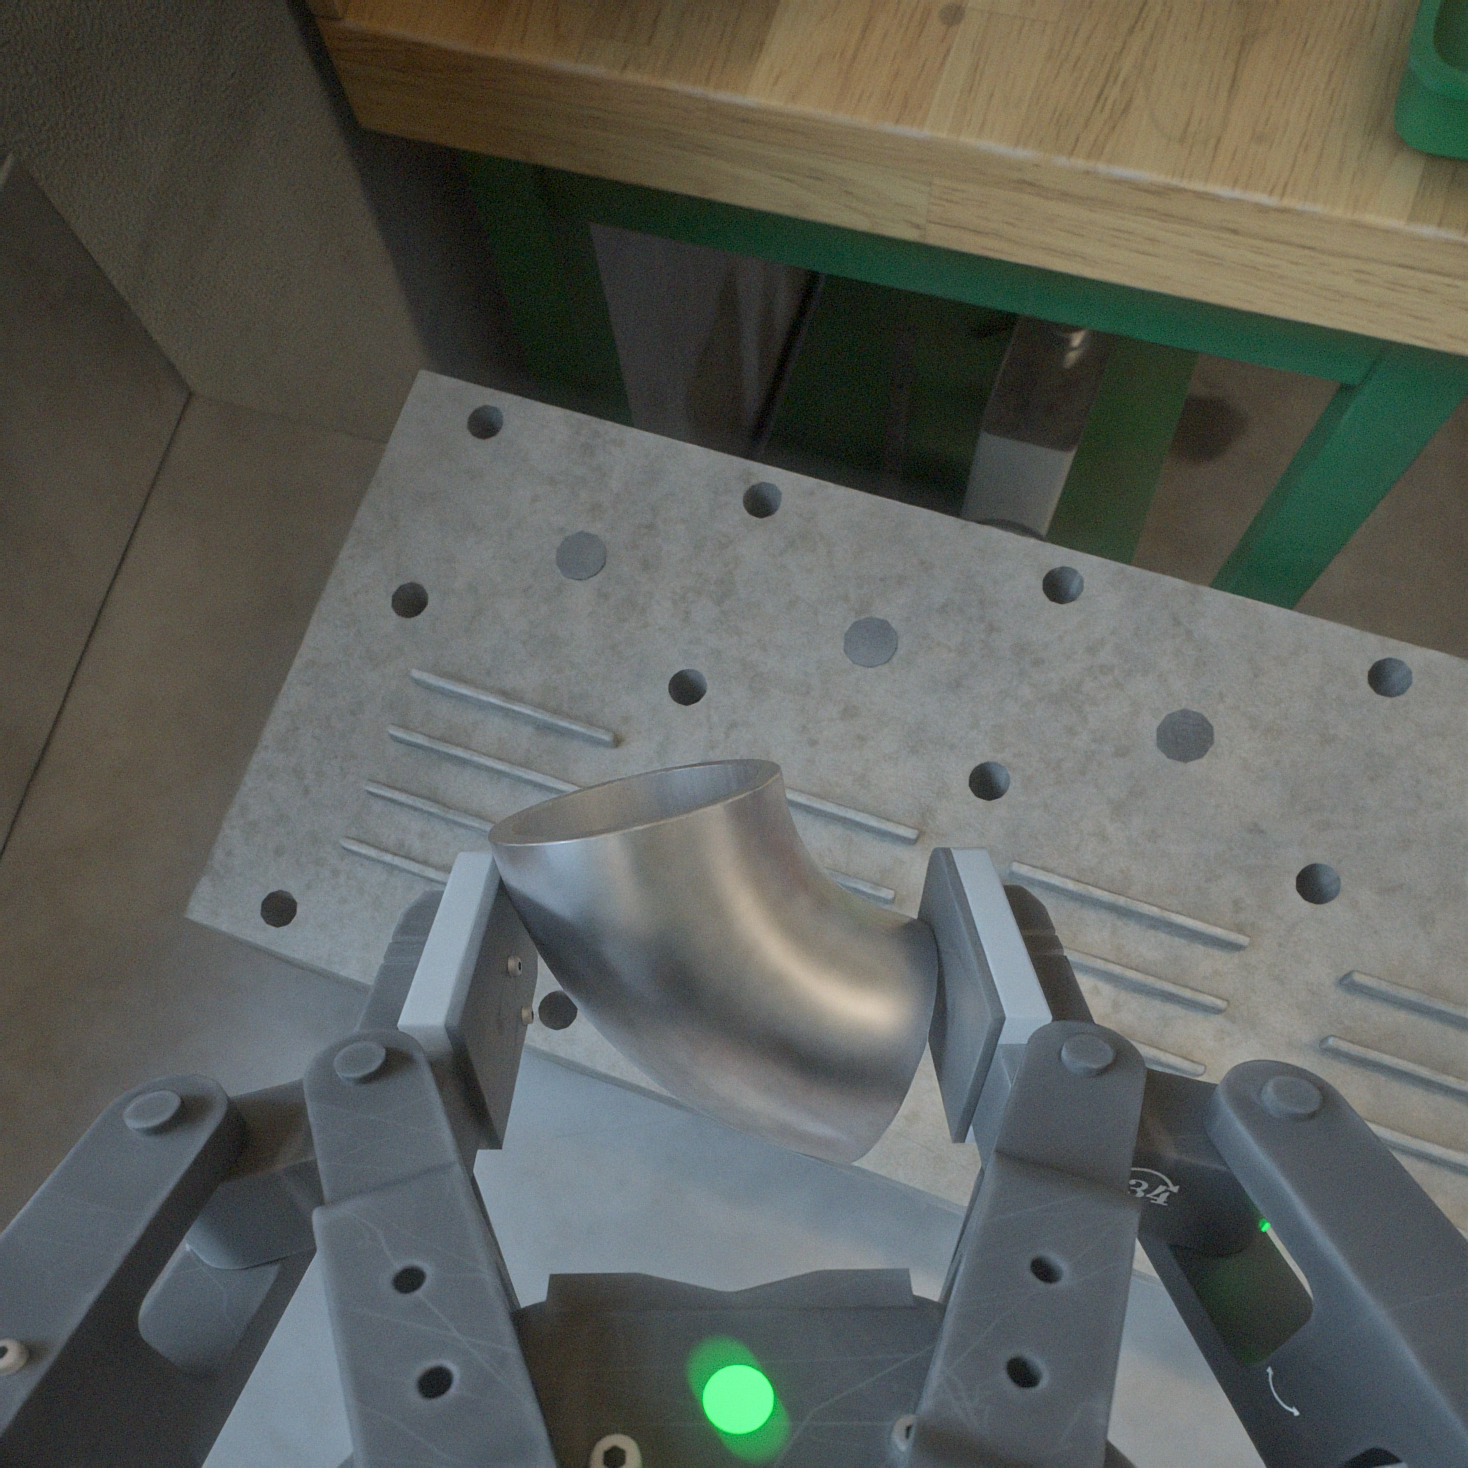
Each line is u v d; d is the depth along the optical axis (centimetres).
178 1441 7.9
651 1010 10.3
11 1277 7.0
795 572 26.8
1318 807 24.7
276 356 45.7
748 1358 6.6
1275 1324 8.8
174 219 38.6
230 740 37.3
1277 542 55.7
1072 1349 6.0
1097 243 39.1
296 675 27.9
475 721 27.2
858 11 38.1
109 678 38.1
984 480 93.8
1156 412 111.6
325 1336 34.5
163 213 38.1
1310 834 24.7
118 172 36.0
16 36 31.5
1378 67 35.7
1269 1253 9.3
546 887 9.7
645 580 27.2
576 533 27.5
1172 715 25.3
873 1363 6.6
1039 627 25.9
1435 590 123.3
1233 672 25.3
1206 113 36.2
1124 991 24.7
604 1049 25.9
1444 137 34.1
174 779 37.4
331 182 45.5
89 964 36.9
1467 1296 6.8
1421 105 33.5
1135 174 36.3
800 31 38.2
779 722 26.4
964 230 40.3
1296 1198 7.5
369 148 47.0
